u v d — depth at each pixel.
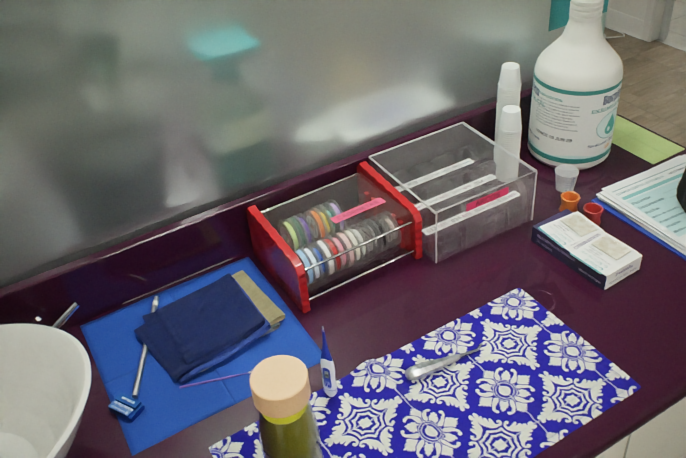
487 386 0.954
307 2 1.075
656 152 1.380
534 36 1.362
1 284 1.035
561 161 1.332
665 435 1.052
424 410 0.929
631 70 3.710
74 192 1.026
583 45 1.236
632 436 0.984
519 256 1.163
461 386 0.958
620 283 1.098
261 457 0.890
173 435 0.926
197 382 0.994
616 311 1.051
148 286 1.140
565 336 1.015
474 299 1.090
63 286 1.059
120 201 1.071
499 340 1.019
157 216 1.118
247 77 1.083
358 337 1.043
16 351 0.911
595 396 0.931
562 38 1.263
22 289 1.027
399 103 1.266
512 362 0.984
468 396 0.942
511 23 1.315
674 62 3.751
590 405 0.920
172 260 1.140
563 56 1.250
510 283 1.114
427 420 0.911
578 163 1.327
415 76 1.255
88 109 0.978
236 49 1.051
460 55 1.287
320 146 1.220
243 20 1.035
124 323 1.098
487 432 0.897
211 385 0.988
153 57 0.991
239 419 0.940
